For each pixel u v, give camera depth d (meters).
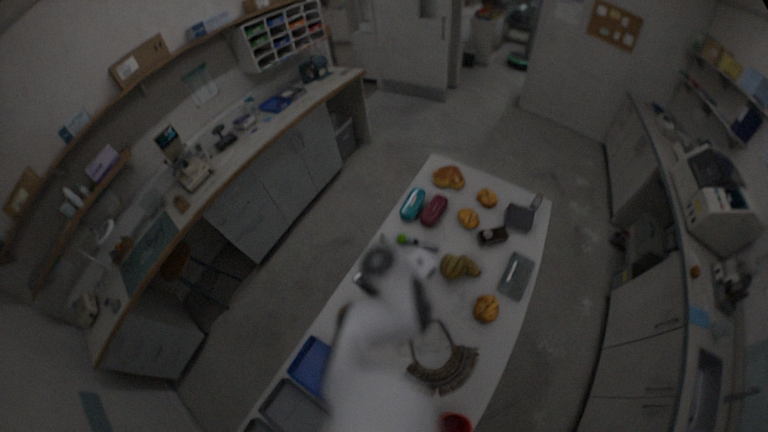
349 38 5.159
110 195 0.987
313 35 1.796
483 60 3.710
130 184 1.110
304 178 1.942
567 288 1.559
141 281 0.936
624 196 1.601
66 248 0.735
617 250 1.642
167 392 1.229
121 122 0.902
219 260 2.015
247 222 1.581
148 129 1.096
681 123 1.211
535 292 1.591
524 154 2.400
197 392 1.332
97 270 0.936
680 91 1.172
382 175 2.382
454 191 1.055
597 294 1.477
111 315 0.819
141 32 0.732
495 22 3.011
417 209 0.983
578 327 1.377
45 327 0.504
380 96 3.302
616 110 2.012
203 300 1.793
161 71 0.992
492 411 1.187
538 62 2.282
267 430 0.556
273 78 1.781
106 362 0.730
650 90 1.504
